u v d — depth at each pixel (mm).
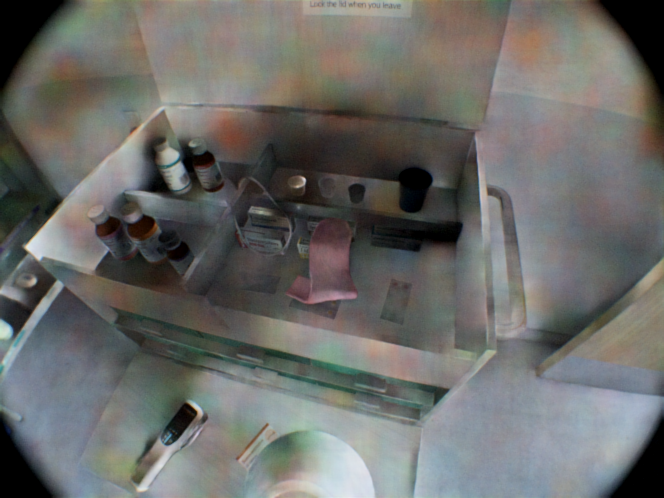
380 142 738
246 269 663
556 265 1017
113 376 1391
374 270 646
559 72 593
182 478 671
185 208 715
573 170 750
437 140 698
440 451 1161
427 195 777
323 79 676
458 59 583
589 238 895
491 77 589
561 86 613
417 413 738
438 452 1159
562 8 501
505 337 473
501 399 1262
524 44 575
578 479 1039
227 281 647
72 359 1445
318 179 834
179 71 736
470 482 1085
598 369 1118
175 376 823
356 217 697
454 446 1168
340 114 806
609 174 726
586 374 1171
